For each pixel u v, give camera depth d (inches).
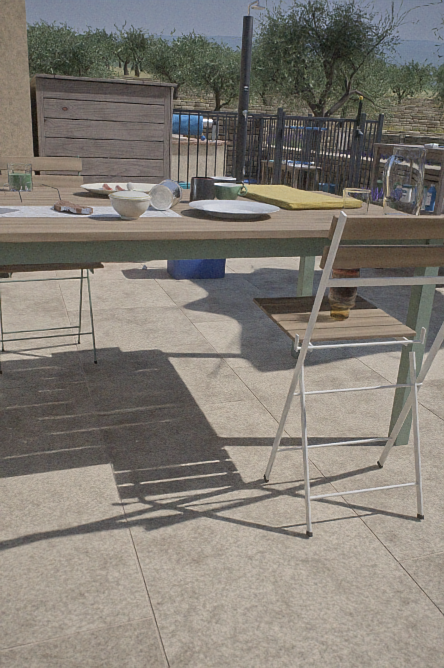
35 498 63.53
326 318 66.10
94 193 81.16
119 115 166.74
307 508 59.59
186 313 126.82
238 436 78.22
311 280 100.82
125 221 60.72
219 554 56.72
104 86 163.00
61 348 104.43
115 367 97.70
